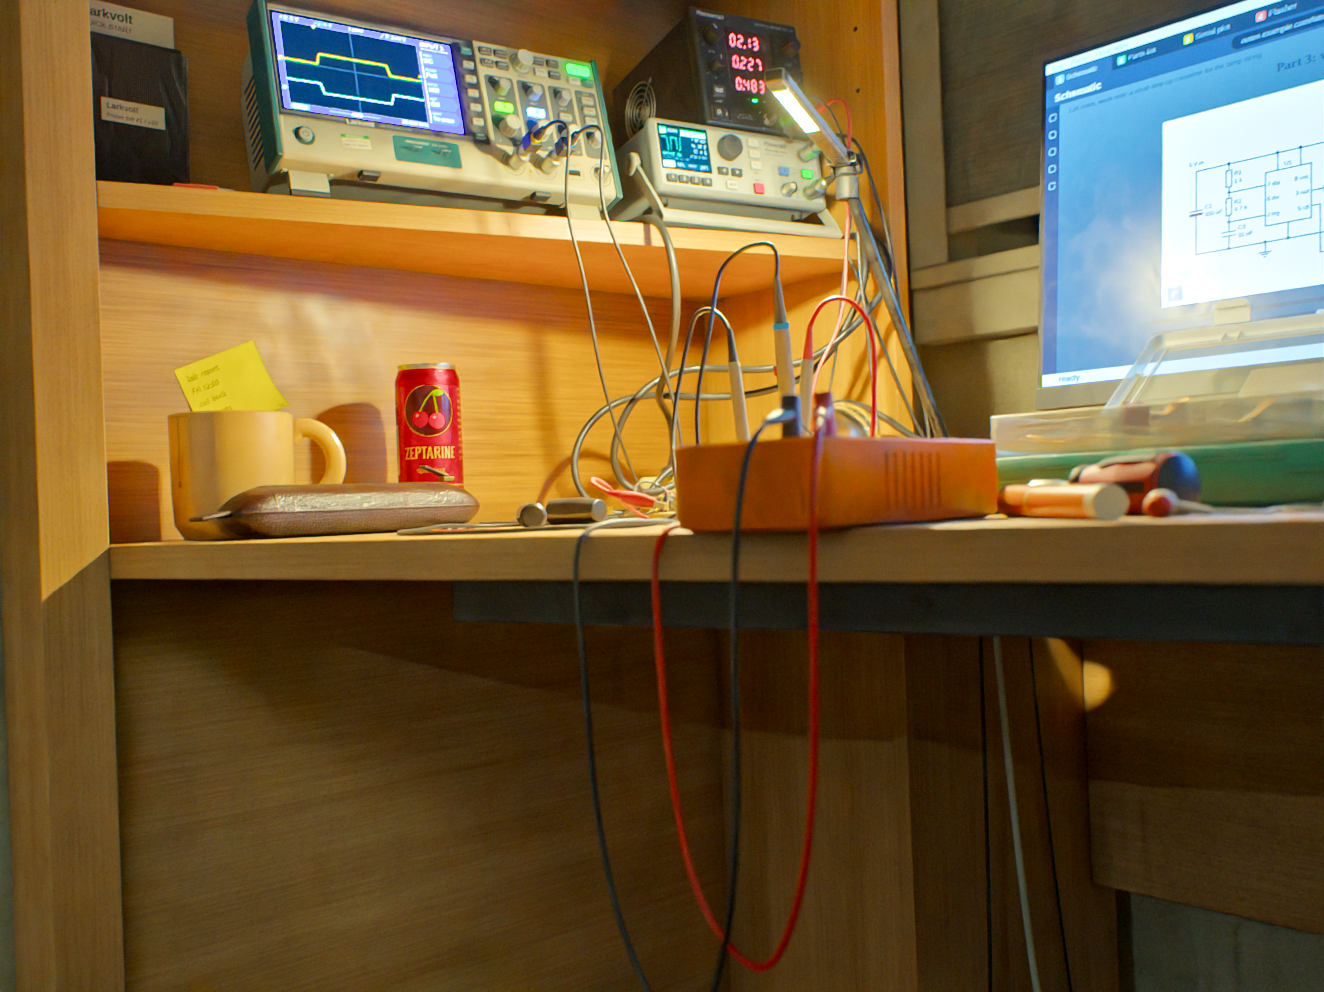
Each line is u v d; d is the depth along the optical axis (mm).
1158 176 1068
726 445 582
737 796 556
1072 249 1126
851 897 1314
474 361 1245
